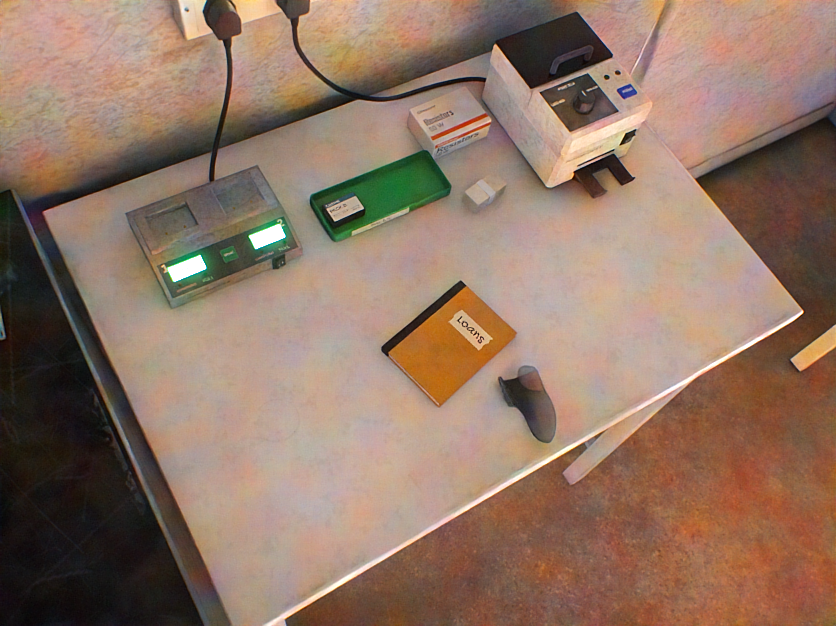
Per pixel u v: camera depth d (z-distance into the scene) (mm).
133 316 954
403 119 1146
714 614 1792
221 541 853
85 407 837
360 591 1712
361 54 1113
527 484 1868
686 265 1097
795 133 2497
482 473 924
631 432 1554
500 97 1125
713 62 1760
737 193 2354
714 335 1052
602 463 1917
